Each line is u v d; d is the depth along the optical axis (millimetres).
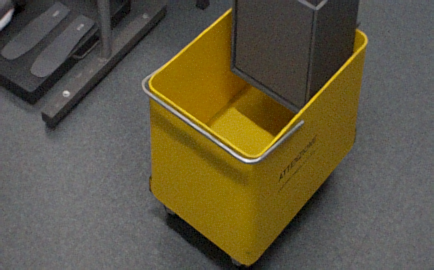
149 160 2127
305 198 1922
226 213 1775
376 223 2009
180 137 1769
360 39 1911
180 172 1824
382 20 2515
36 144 2154
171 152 1815
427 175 2113
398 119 2242
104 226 1987
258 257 1827
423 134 2207
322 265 1927
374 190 2077
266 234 1816
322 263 1930
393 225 2006
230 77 2058
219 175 1734
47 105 2186
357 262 1934
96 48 2403
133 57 2381
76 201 2035
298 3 1740
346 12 1828
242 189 1703
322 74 1845
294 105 1887
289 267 1921
